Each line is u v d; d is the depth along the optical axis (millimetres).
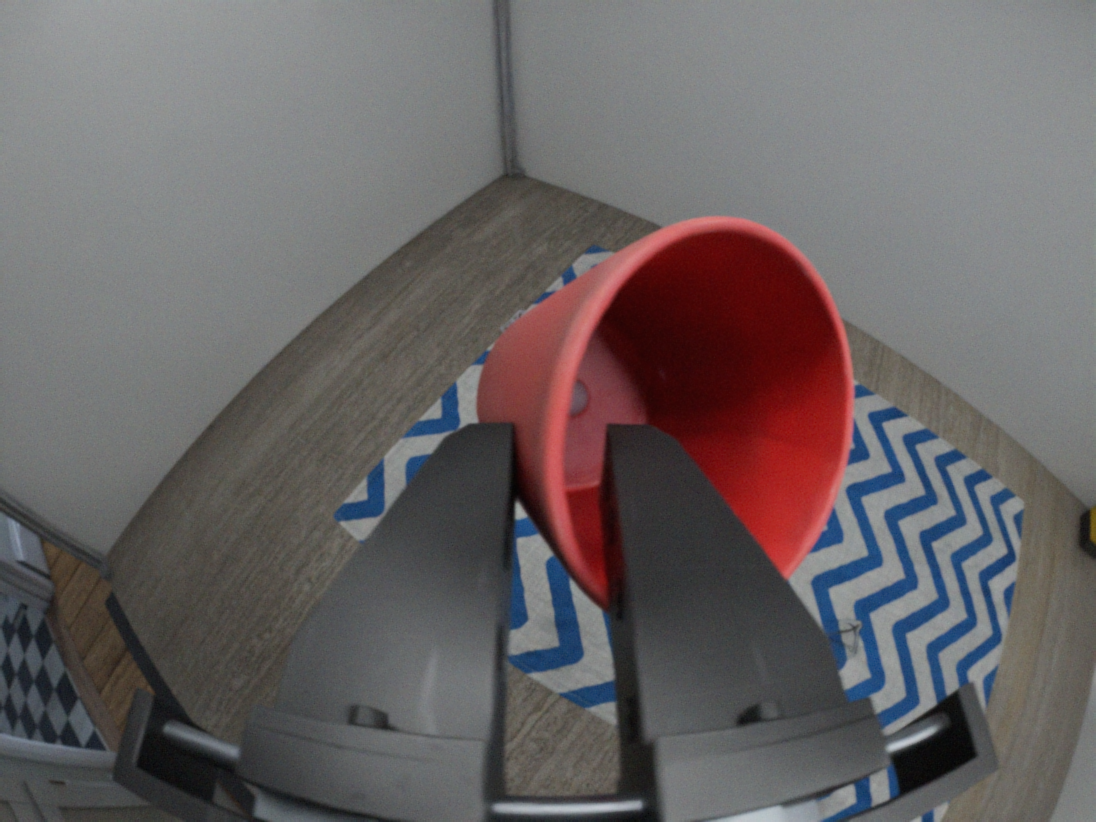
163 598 444
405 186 687
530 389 102
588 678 430
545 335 106
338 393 604
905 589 457
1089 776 181
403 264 734
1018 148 303
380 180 637
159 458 514
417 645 68
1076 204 277
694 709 60
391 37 485
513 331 151
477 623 72
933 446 559
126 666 1053
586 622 460
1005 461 542
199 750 50
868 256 577
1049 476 522
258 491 529
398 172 657
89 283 326
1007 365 504
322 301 671
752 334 155
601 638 451
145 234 367
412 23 493
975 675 382
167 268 415
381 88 532
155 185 347
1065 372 421
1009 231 386
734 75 503
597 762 384
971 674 384
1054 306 387
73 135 223
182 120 330
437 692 62
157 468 516
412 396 601
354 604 73
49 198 233
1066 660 351
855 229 562
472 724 59
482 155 792
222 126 379
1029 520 485
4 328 238
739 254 122
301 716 51
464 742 51
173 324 458
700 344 176
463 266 727
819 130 491
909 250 523
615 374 199
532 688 425
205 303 489
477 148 770
